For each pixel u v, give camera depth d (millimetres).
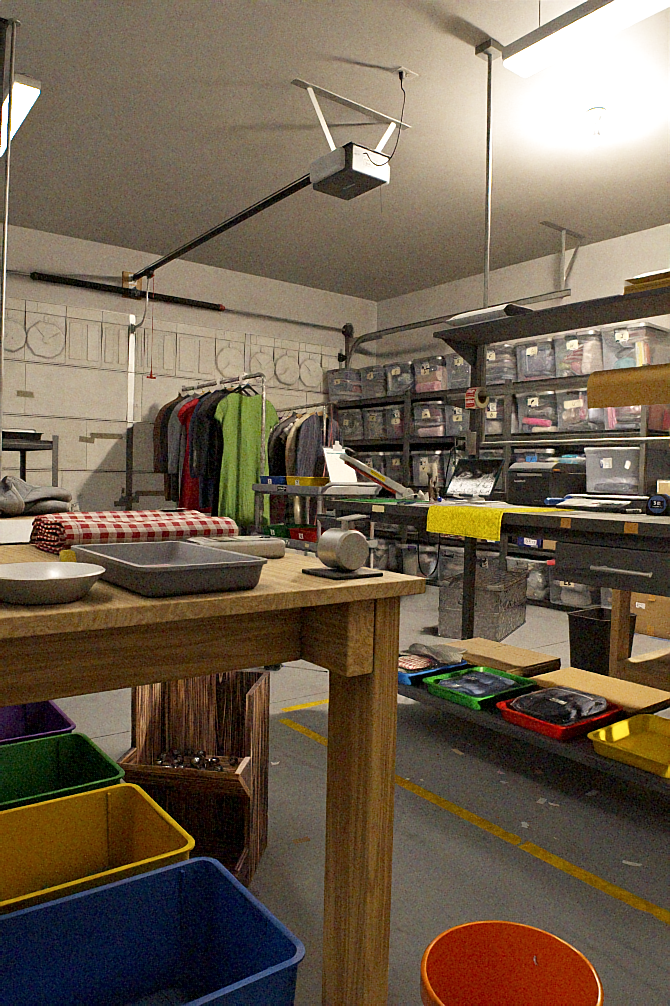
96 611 587
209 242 6219
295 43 3259
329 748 873
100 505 6318
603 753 1958
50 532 989
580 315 2603
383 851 823
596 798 2179
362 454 7314
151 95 3746
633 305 2426
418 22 3076
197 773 1565
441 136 4154
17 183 4939
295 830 1950
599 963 1405
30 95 3579
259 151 4413
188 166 4649
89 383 6213
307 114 3934
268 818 2015
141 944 1041
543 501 2593
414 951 1443
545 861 1805
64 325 6063
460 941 1102
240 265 6903
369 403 7215
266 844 1859
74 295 6148
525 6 2936
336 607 796
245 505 5387
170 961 1067
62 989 969
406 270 6945
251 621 806
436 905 1609
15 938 934
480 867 1775
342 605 788
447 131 4089
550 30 2323
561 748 2042
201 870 1100
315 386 7679
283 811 2061
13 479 1725
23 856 1243
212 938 1081
